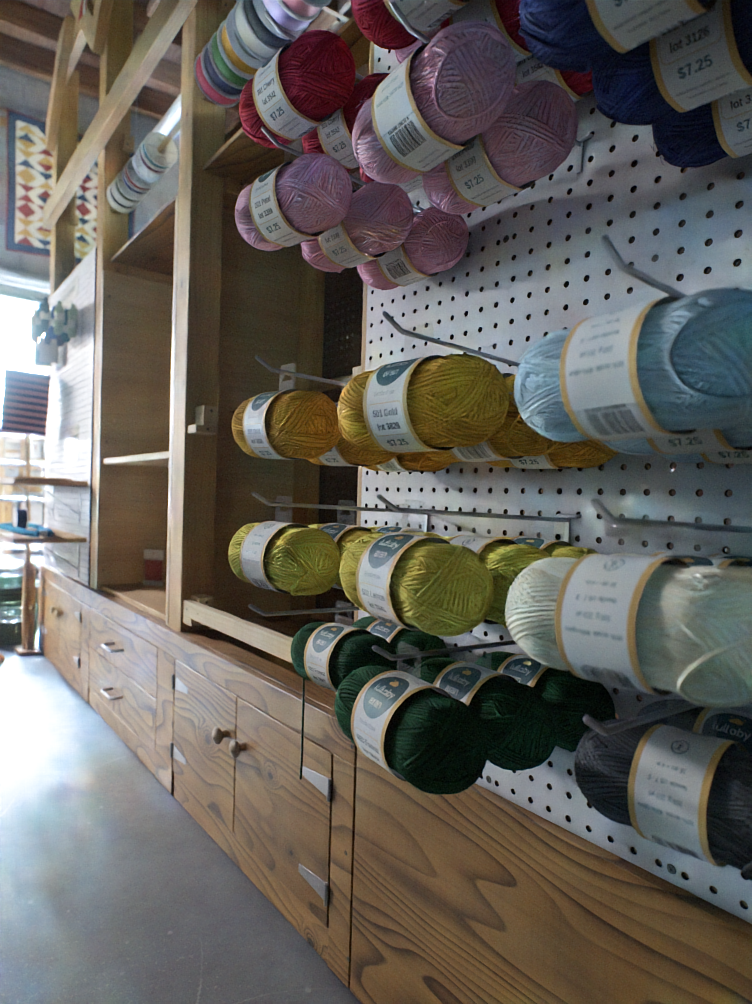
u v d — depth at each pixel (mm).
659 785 425
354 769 973
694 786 410
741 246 552
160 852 1340
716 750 422
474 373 481
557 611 383
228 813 1323
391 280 838
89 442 2329
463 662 626
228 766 1326
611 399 362
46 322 2357
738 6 397
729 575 337
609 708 599
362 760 956
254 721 1236
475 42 467
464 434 492
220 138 1632
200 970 1012
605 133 659
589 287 672
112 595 2141
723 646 315
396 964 887
